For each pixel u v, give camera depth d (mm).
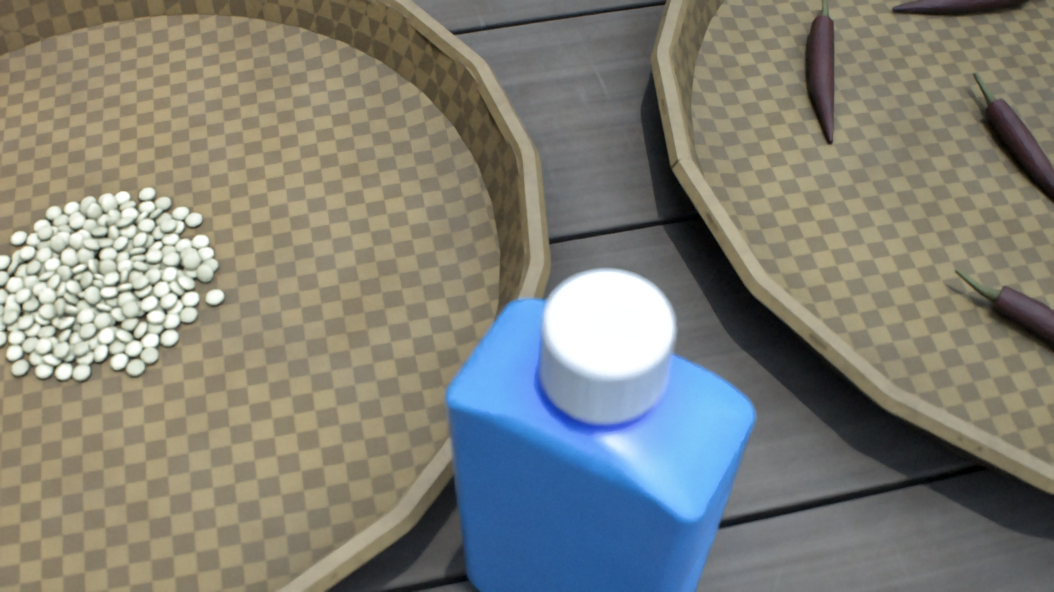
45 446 452
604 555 327
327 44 575
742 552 426
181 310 486
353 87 562
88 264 491
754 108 549
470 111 523
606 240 510
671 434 289
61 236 504
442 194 521
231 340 479
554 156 538
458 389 304
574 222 516
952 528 429
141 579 420
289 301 489
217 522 432
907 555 423
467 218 511
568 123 550
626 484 286
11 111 561
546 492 314
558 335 268
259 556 424
